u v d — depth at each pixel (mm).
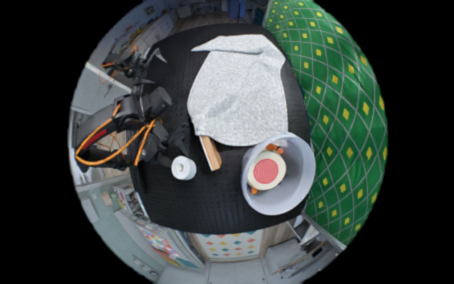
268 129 398
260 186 257
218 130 348
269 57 399
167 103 219
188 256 772
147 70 409
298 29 178
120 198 672
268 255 1009
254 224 387
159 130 244
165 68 412
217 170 396
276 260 649
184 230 384
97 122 68
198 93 399
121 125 141
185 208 390
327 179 267
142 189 361
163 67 413
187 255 773
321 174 315
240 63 408
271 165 256
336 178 211
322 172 311
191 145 399
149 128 203
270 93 403
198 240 1214
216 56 409
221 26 427
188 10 1028
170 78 410
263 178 257
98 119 71
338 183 191
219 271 777
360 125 88
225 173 396
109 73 365
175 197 391
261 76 396
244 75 405
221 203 391
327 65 171
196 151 399
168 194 391
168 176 395
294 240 1051
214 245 1213
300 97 408
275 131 397
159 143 243
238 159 398
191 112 342
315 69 254
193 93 401
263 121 399
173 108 404
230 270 826
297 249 701
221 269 872
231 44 405
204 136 300
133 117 162
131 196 1095
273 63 407
